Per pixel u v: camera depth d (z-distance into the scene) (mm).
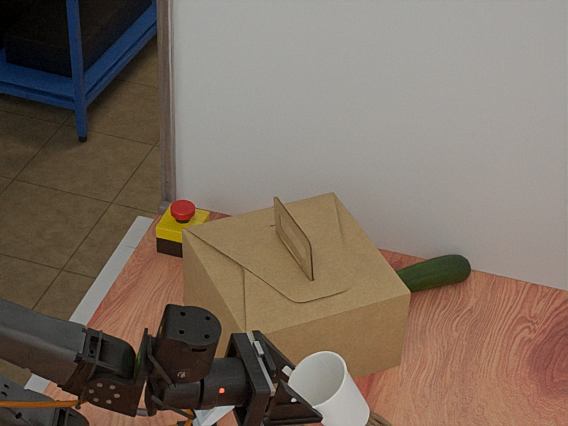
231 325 1498
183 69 1739
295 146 1764
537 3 1507
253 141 1783
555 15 1509
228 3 1646
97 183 3165
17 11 3611
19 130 3357
